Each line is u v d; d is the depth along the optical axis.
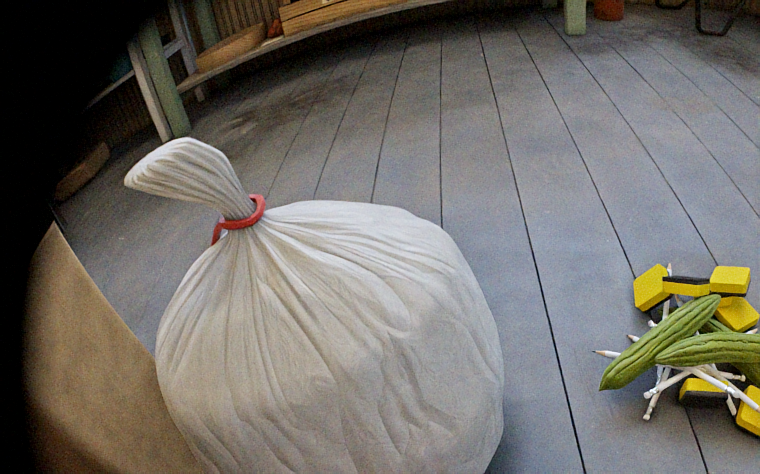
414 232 0.344
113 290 0.772
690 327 0.549
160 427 0.429
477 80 1.140
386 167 0.895
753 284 0.675
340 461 0.330
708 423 0.551
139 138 1.455
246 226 0.269
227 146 1.100
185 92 1.205
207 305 0.274
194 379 0.273
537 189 0.816
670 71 1.164
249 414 0.279
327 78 1.312
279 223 0.289
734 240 0.732
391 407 0.323
